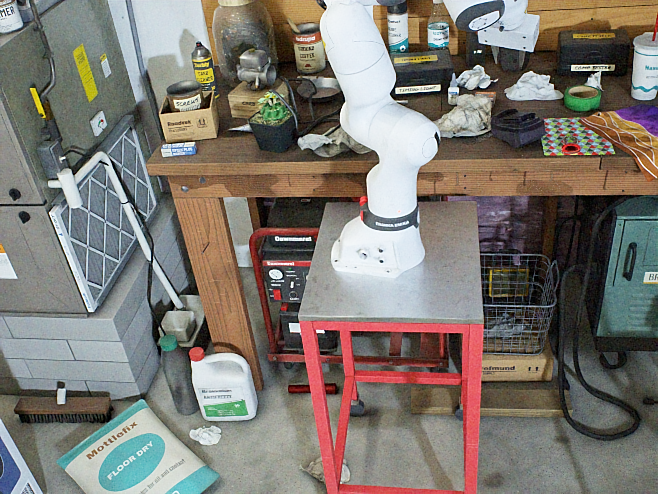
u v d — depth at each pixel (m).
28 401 2.490
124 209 2.390
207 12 2.418
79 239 2.225
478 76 2.151
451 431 2.283
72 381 2.514
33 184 2.015
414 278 1.597
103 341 2.362
